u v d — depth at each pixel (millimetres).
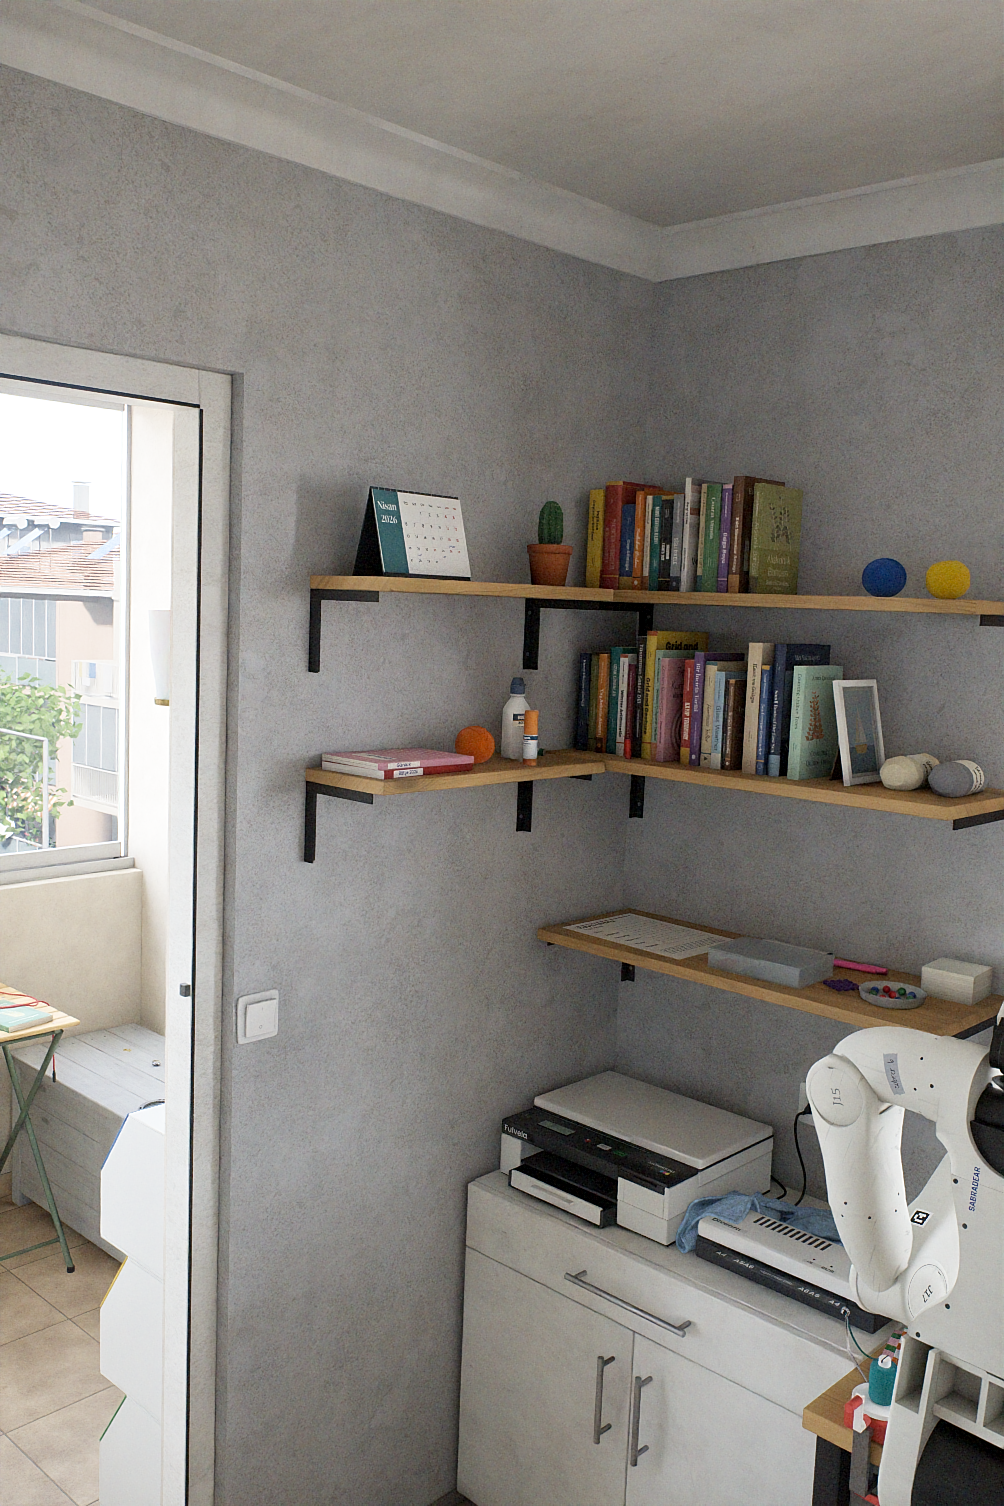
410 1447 2576
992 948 2319
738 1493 2176
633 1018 2884
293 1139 2280
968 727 2327
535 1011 2712
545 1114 2637
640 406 2754
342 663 2249
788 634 2567
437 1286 2584
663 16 1693
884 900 2457
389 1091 2435
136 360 1946
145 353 1922
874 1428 1783
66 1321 3344
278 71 1919
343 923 2311
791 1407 2096
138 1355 2537
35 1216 3894
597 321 2629
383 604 2302
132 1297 2541
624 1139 2517
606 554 2586
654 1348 2283
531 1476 2506
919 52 1770
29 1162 3904
